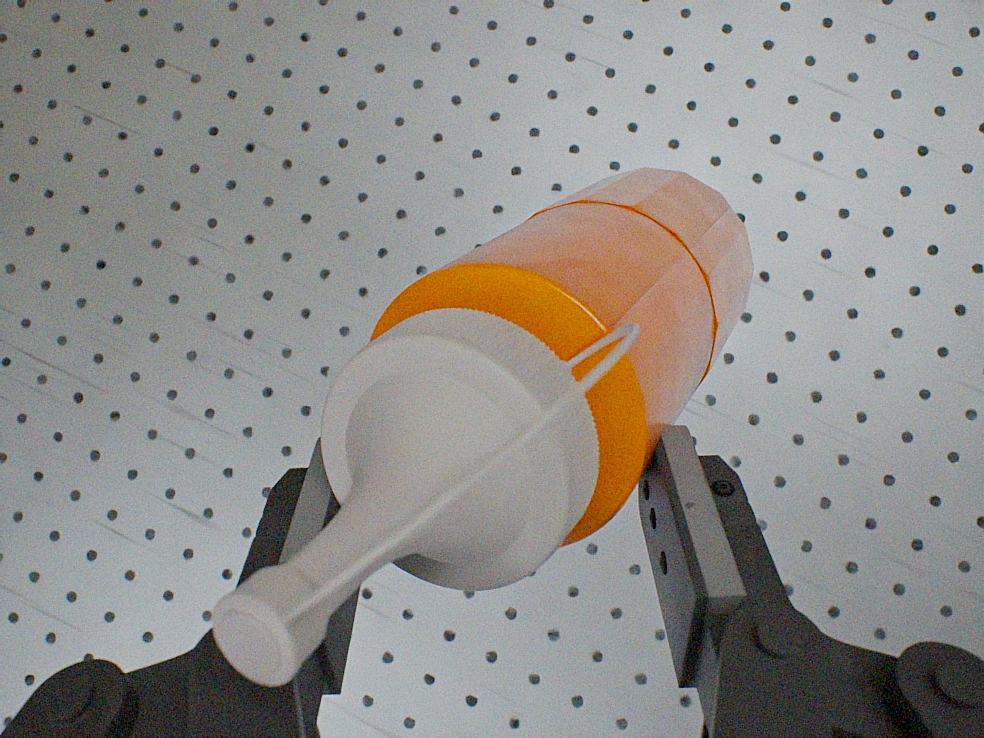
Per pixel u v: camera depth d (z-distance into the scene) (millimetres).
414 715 381
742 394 386
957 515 372
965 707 78
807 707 79
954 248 387
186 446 405
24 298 422
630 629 378
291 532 105
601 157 406
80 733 81
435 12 423
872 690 85
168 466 405
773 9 408
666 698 373
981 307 382
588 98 410
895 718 82
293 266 412
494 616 383
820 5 407
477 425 92
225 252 416
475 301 110
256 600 66
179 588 397
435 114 416
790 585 376
